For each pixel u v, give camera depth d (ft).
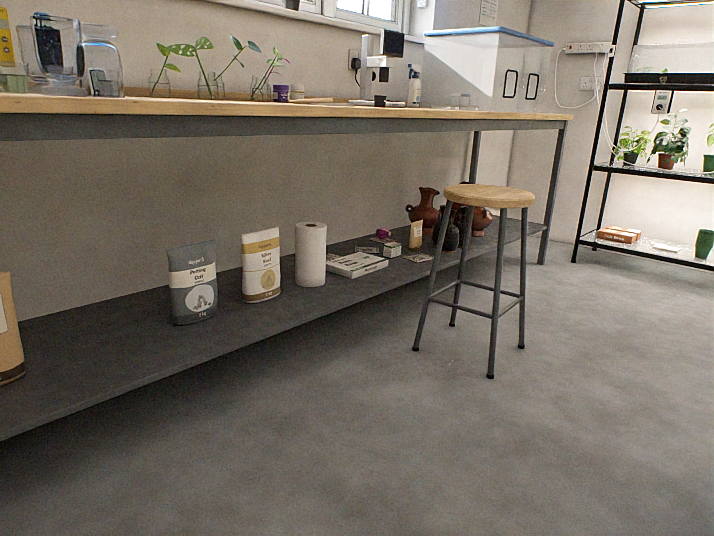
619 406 5.455
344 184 8.256
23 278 5.031
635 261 10.885
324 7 7.719
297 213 7.622
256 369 5.861
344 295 5.973
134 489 4.009
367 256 7.189
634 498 4.156
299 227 5.996
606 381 5.952
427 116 5.939
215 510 3.842
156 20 5.399
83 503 3.850
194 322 5.040
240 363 5.977
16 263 4.953
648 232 10.940
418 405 5.304
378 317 7.438
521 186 12.600
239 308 5.469
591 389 5.765
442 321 7.401
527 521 3.873
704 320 7.880
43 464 4.230
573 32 11.095
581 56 11.089
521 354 6.513
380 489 4.126
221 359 6.048
